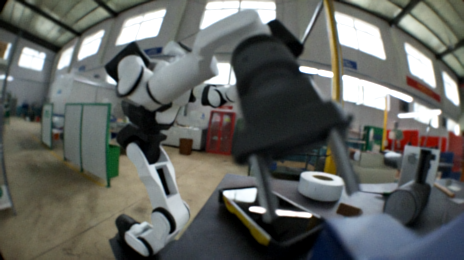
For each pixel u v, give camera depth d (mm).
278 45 164
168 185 702
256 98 155
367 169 1111
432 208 185
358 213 217
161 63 527
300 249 185
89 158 1756
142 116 566
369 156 1216
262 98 153
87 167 1774
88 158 1761
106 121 1659
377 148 3336
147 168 592
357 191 96
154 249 644
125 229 707
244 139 139
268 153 145
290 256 182
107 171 1680
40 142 2222
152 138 637
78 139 1804
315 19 1524
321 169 3343
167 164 708
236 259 176
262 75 158
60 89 3429
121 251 634
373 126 4818
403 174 362
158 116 598
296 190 481
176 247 182
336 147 120
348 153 109
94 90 4345
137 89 276
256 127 139
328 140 140
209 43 203
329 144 140
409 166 344
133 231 704
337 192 387
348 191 108
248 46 170
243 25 184
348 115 120
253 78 164
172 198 638
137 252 684
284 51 158
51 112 2035
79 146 1802
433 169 243
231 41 205
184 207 675
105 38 6861
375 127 4802
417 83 4572
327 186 389
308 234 191
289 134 124
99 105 1678
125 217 785
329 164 1095
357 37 5251
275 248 168
